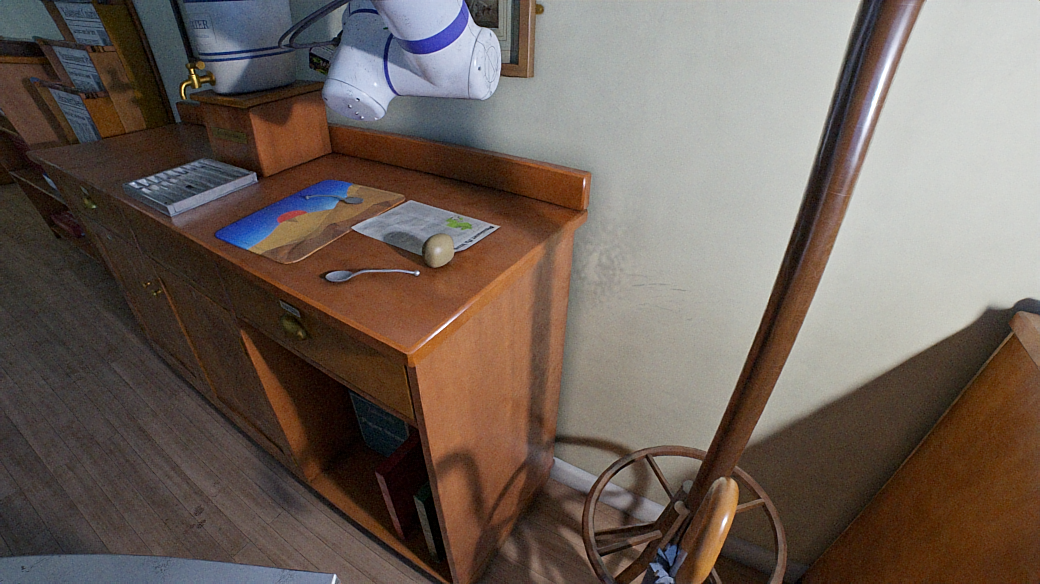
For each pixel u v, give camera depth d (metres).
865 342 0.735
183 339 1.236
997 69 0.489
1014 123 0.503
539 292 0.846
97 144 1.256
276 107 0.943
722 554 1.170
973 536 0.523
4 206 2.933
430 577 1.110
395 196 0.885
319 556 1.126
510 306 0.761
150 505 1.188
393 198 0.877
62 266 2.272
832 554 0.923
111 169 1.055
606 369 1.079
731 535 1.139
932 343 0.673
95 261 2.295
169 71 1.475
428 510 0.957
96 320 1.887
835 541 0.938
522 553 1.181
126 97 1.468
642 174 0.810
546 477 1.347
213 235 0.749
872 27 0.300
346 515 1.238
